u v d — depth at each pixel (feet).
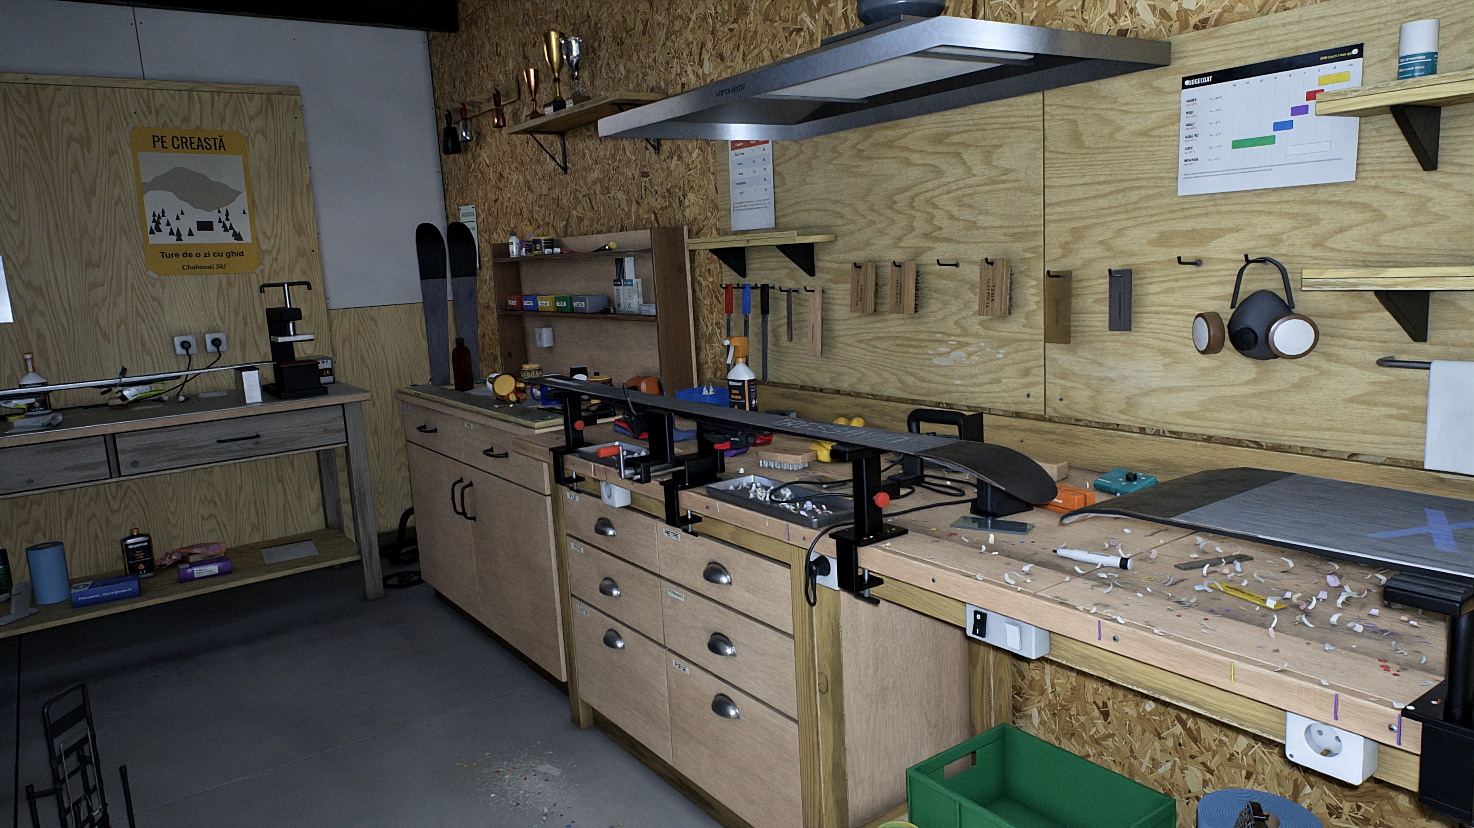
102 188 13.541
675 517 6.891
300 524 15.433
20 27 13.088
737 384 9.290
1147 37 6.113
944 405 7.912
